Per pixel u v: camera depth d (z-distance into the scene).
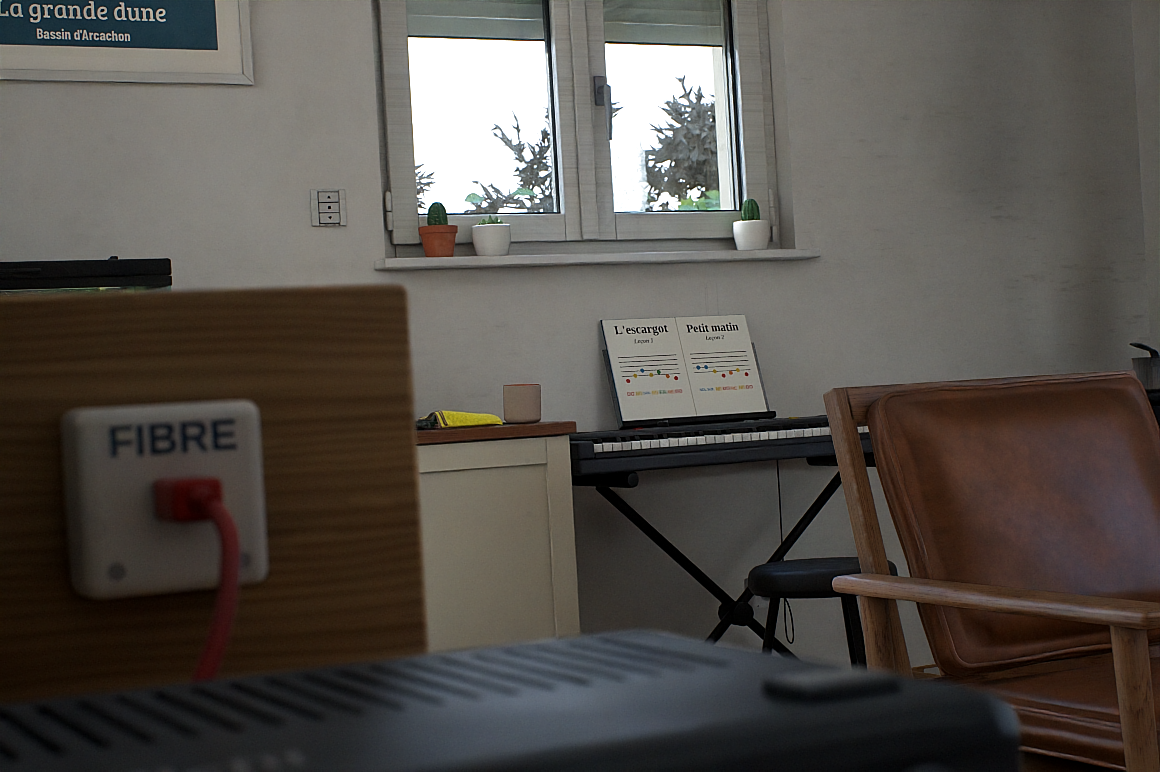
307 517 0.559
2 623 0.520
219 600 0.467
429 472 3.957
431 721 0.331
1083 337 5.302
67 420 0.518
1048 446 3.041
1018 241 5.209
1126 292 5.374
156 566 0.515
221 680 0.395
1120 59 5.383
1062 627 2.928
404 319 0.574
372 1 4.467
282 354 0.557
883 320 5.006
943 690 0.334
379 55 4.472
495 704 0.345
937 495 2.930
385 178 4.472
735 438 4.363
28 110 4.049
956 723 0.325
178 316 0.543
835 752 0.314
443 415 3.974
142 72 4.139
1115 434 3.109
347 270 4.356
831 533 4.920
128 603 0.535
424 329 4.436
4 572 0.521
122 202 4.132
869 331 4.986
